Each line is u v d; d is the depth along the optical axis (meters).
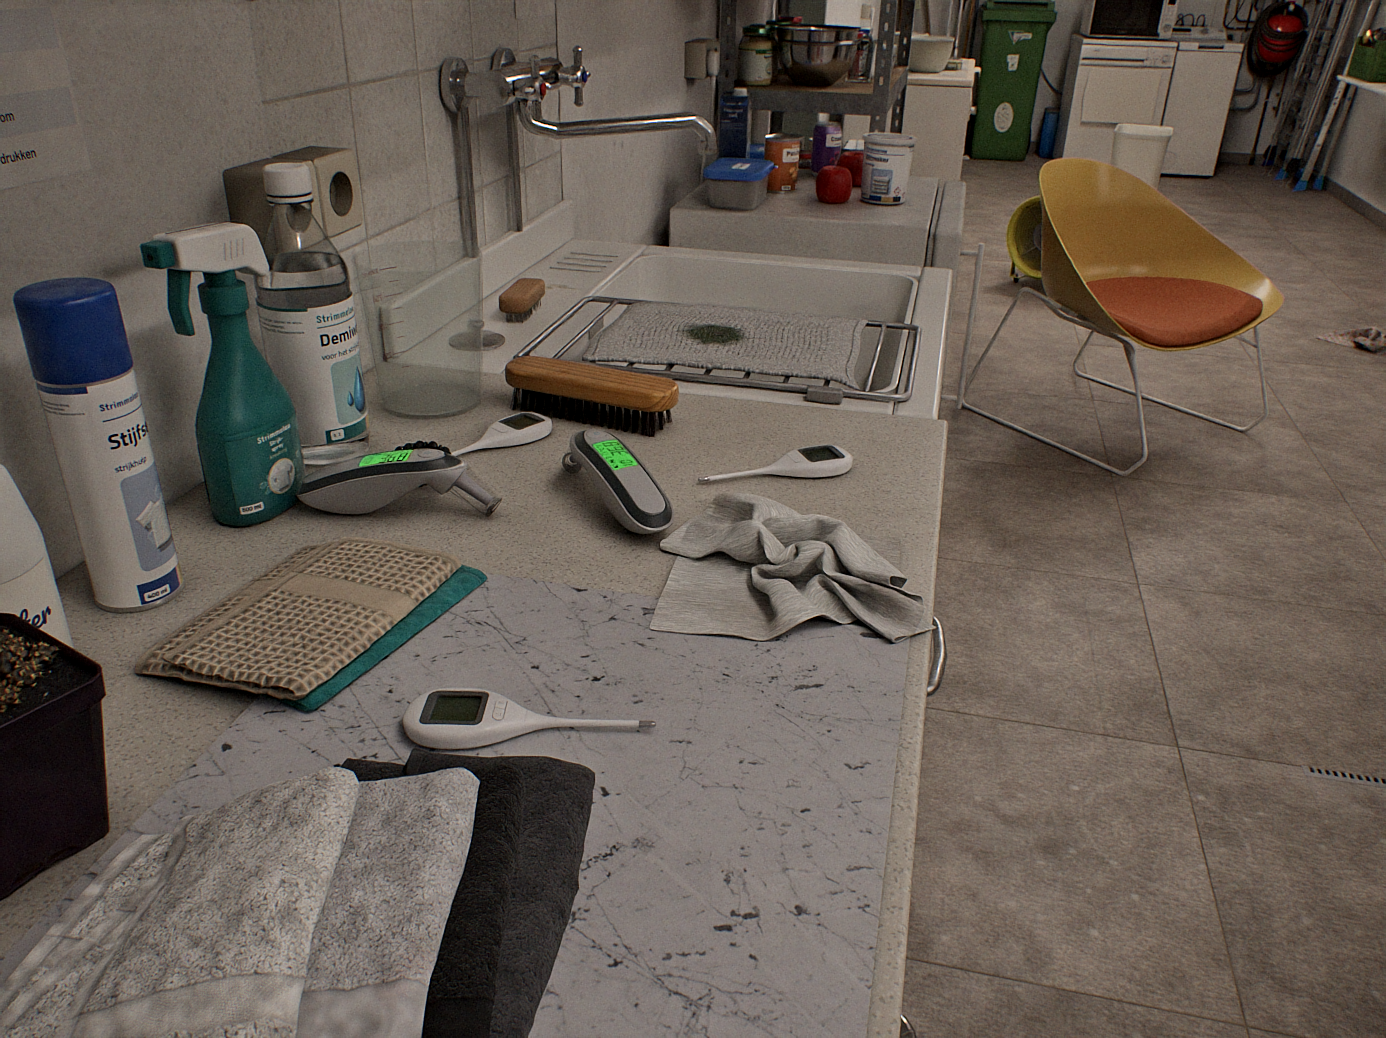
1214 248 3.384
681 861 0.540
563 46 1.606
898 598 0.730
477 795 0.523
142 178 0.809
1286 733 2.084
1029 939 1.633
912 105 4.673
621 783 0.589
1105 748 2.033
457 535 0.839
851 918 0.510
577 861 0.520
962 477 3.082
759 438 1.020
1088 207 3.438
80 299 0.643
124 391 0.680
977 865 1.764
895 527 0.867
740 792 0.585
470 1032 0.423
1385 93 5.286
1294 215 6.426
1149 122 7.273
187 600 0.749
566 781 0.549
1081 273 3.498
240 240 0.785
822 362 1.169
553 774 0.553
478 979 0.441
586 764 0.603
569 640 0.710
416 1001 0.422
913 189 2.396
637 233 2.111
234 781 0.584
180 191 0.850
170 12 0.816
